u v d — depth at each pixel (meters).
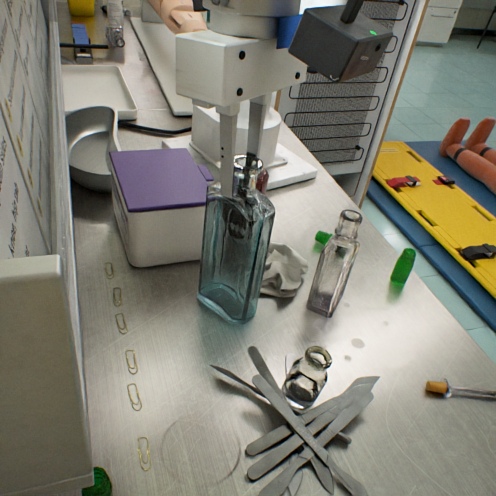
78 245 0.611
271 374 0.462
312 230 0.707
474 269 1.906
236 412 0.450
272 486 0.395
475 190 2.558
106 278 0.570
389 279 0.639
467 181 2.632
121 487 0.383
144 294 0.557
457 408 0.487
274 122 0.774
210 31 0.377
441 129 3.293
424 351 0.543
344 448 0.435
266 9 0.347
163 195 0.559
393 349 0.540
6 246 0.226
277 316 0.557
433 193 2.372
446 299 1.854
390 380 0.504
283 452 0.414
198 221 0.575
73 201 0.687
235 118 0.406
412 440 0.451
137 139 0.866
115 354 0.484
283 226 0.706
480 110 3.728
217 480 0.397
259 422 0.445
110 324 0.515
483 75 4.569
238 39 0.355
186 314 0.541
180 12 1.099
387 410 0.474
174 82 1.084
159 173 0.598
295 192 0.789
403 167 2.563
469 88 4.165
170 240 0.578
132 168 0.599
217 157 0.784
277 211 0.736
